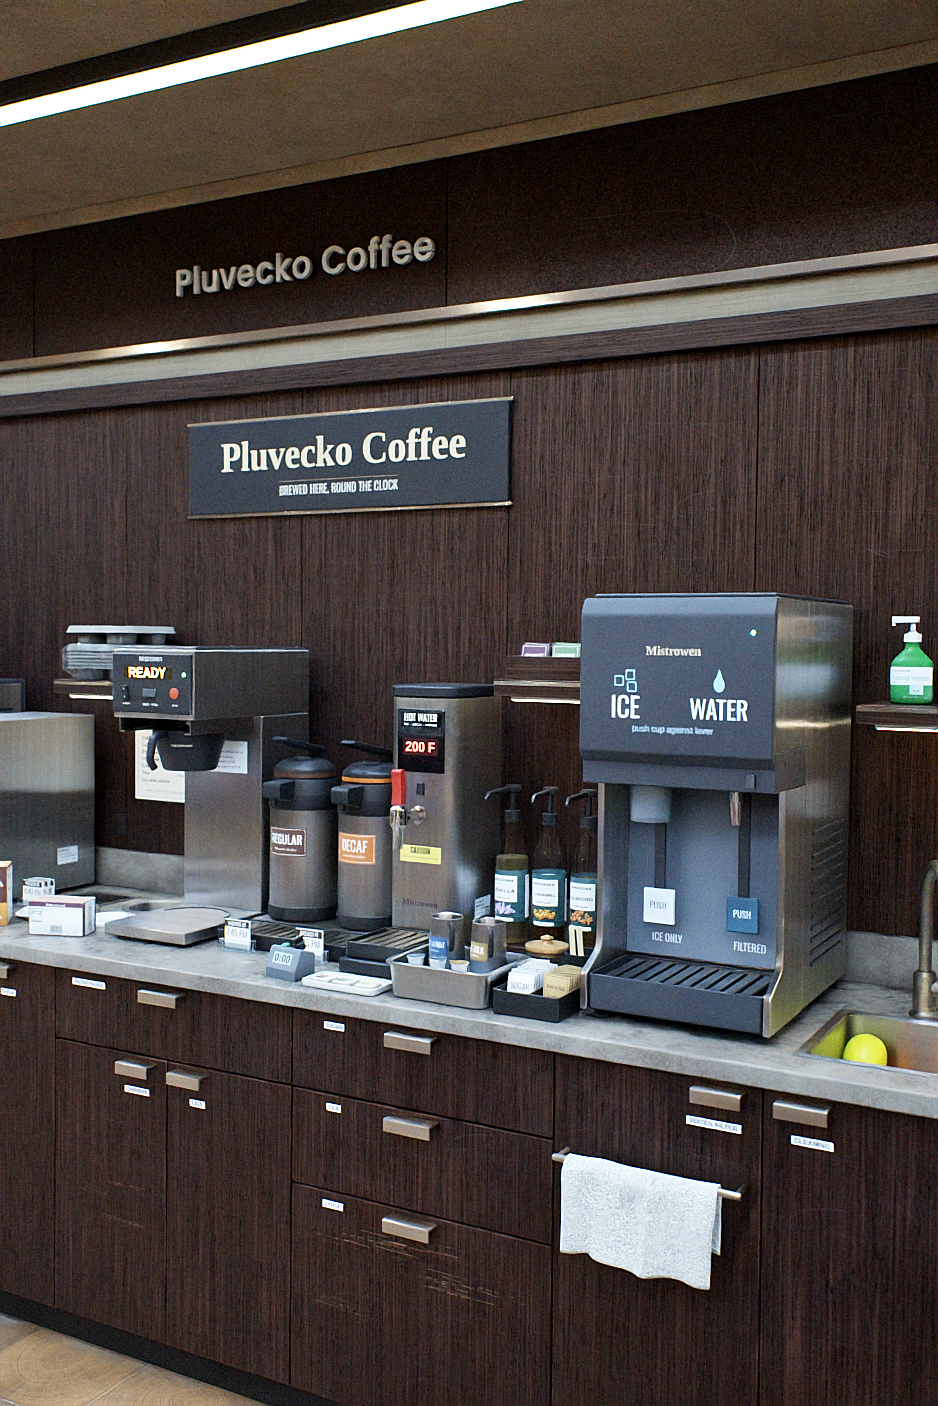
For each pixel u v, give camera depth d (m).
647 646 2.367
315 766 3.123
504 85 2.891
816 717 2.501
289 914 3.114
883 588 2.737
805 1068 2.203
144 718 3.171
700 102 2.881
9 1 2.543
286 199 3.414
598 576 3.036
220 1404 2.841
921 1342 2.122
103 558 3.750
